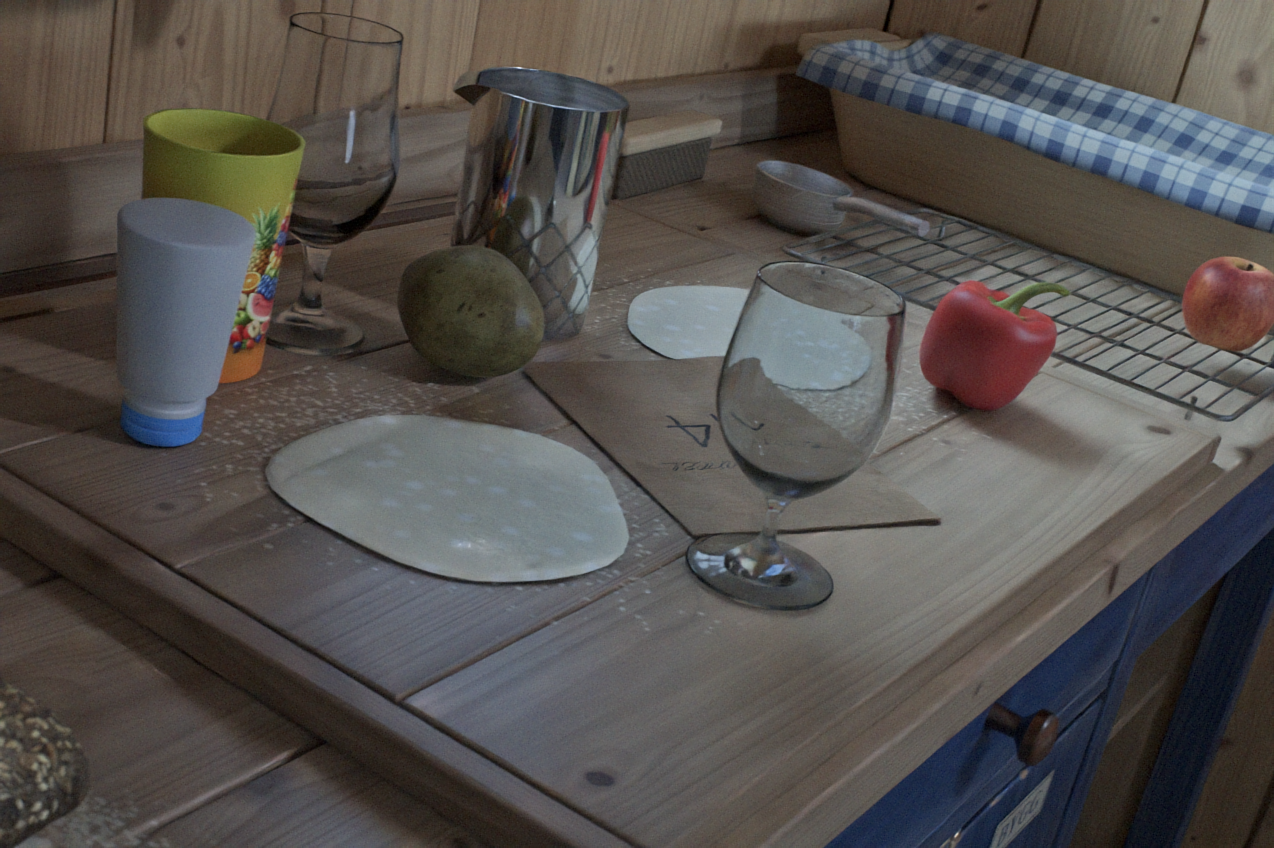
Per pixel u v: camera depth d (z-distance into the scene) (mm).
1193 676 1834
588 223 1048
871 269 1435
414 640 728
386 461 871
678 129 1512
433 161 1354
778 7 1760
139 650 722
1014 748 1113
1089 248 1574
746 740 708
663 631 776
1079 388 1193
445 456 889
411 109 1332
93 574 745
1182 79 1810
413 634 732
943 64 1819
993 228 1628
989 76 1794
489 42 1408
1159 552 1082
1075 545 955
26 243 1063
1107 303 1481
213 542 770
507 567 795
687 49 1650
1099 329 1407
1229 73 1772
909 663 794
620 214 1359
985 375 1083
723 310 1186
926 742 815
